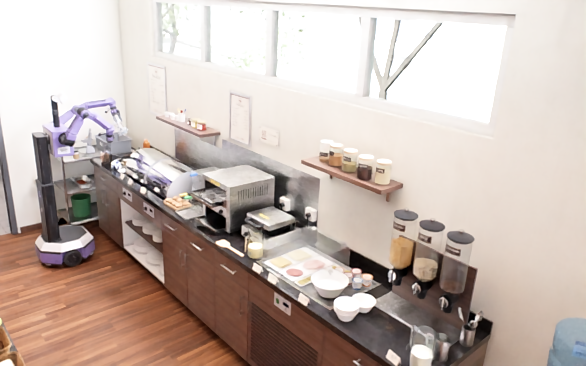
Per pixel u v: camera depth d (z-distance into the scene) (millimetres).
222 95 4232
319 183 3508
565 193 2263
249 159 4103
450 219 2752
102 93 5583
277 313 3113
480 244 2640
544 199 2340
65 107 5357
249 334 3424
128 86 5646
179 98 4806
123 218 4911
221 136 4366
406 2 2703
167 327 3999
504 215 2507
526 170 2379
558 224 2313
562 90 2191
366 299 2865
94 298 4323
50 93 5215
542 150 2305
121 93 5731
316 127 3427
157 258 4726
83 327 3938
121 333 3895
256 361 3421
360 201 3244
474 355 2609
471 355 2578
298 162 3642
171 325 4026
